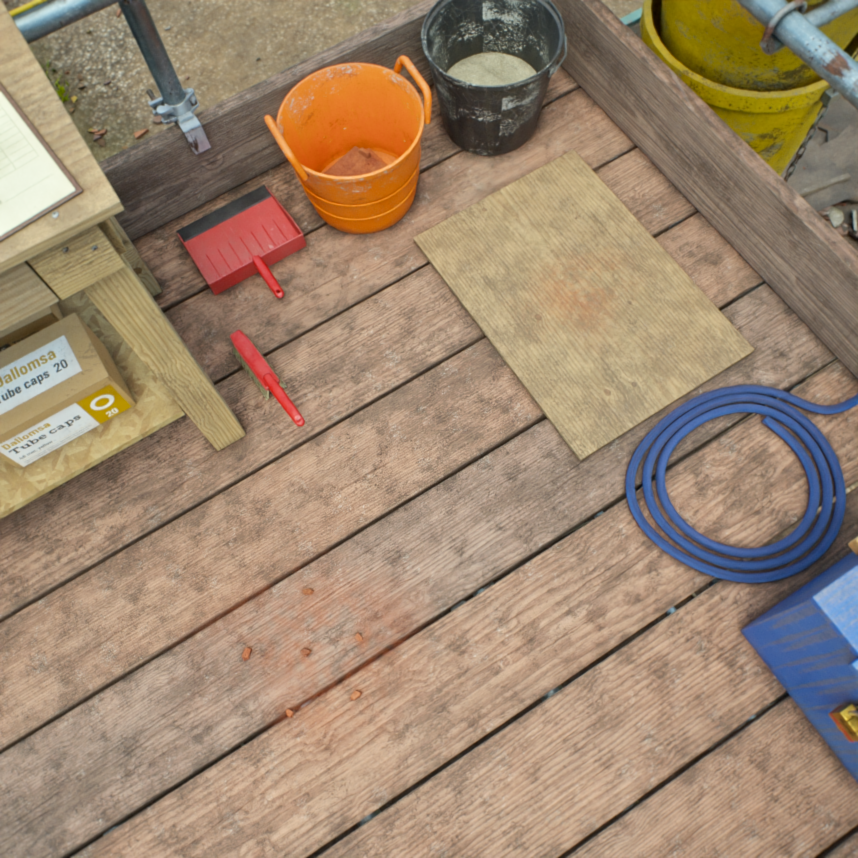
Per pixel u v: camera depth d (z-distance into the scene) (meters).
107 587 1.614
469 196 1.929
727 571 1.549
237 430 1.683
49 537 1.659
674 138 1.812
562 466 1.662
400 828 1.424
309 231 1.921
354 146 1.953
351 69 1.793
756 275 1.808
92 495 1.689
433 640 1.544
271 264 1.880
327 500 1.660
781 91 1.797
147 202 1.853
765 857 1.380
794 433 1.664
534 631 1.541
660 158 1.898
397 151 1.957
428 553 1.608
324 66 1.818
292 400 1.749
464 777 1.450
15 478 1.473
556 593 1.565
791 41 1.366
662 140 1.855
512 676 1.512
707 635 1.522
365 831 1.425
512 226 1.875
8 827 1.458
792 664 1.390
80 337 1.428
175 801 1.460
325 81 1.803
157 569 1.623
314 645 1.551
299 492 1.669
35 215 0.968
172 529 1.653
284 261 1.885
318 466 1.689
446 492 1.654
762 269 1.784
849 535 1.579
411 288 1.841
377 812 1.481
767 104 1.812
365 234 1.903
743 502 1.614
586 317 1.776
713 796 1.419
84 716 1.523
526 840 1.407
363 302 1.833
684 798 1.420
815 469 1.633
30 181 0.987
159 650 1.565
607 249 1.839
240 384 1.770
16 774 1.491
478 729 1.480
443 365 1.763
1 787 1.483
